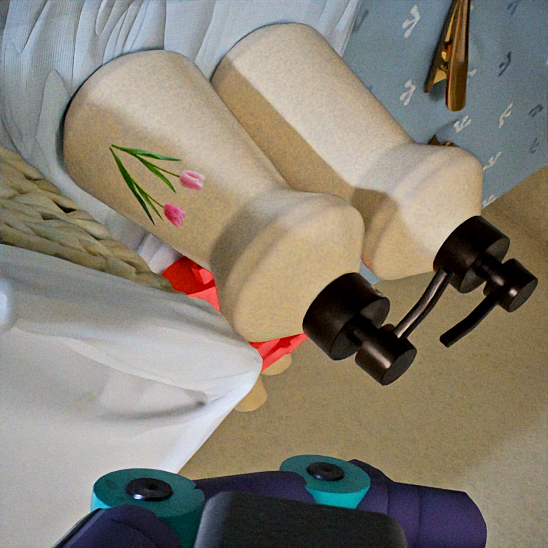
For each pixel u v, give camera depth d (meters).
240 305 0.352
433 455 0.821
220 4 0.426
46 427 0.358
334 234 0.354
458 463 0.822
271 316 0.357
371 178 0.410
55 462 0.362
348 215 0.360
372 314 0.356
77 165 0.398
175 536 0.119
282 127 0.429
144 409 0.355
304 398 0.830
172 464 0.355
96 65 0.399
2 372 0.372
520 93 0.705
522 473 0.833
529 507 0.806
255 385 0.536
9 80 0.373
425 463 0.812
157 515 0.120
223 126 0.384
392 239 0.401
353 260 0.363
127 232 0.492
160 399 0.355
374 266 0.414
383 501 0.138
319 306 0.351
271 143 0.435
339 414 0.827
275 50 0.435
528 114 0.741
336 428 0.814
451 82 0.583
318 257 0.350
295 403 0.823
